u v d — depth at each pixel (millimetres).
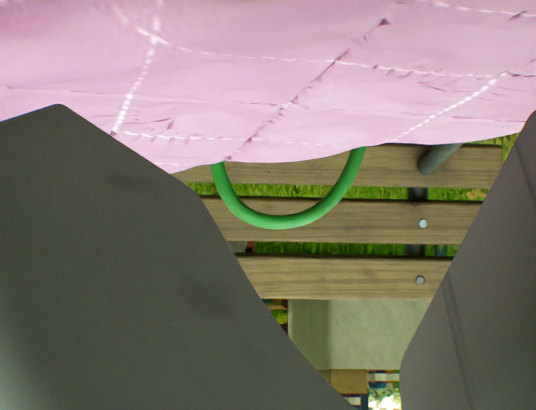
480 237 171
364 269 1708
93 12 215
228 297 102
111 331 96
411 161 1693
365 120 276
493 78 234
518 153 163
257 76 237
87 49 220
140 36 216
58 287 101
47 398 90
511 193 163
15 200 112
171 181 118
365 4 193
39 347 94
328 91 250
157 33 214
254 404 92
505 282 160
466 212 1711
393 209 1700
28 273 102
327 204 1430
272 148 306
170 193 116
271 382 94
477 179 1706
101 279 102
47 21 220
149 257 106
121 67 225
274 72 234
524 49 211
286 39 203
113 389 91
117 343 95
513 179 163
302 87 242
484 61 214
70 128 126
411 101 256
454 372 173
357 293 1712
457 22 199
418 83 243
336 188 1438
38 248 106
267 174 1676
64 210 111
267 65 229
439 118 270
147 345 96
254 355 97
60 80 232
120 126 279
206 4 202
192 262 106
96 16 216
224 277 105
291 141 297
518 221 159
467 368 168
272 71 234
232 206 1408
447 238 1713
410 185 1699
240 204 1407
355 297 1713
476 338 167
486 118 269
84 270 103
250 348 97
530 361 152
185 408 90
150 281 103
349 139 295
